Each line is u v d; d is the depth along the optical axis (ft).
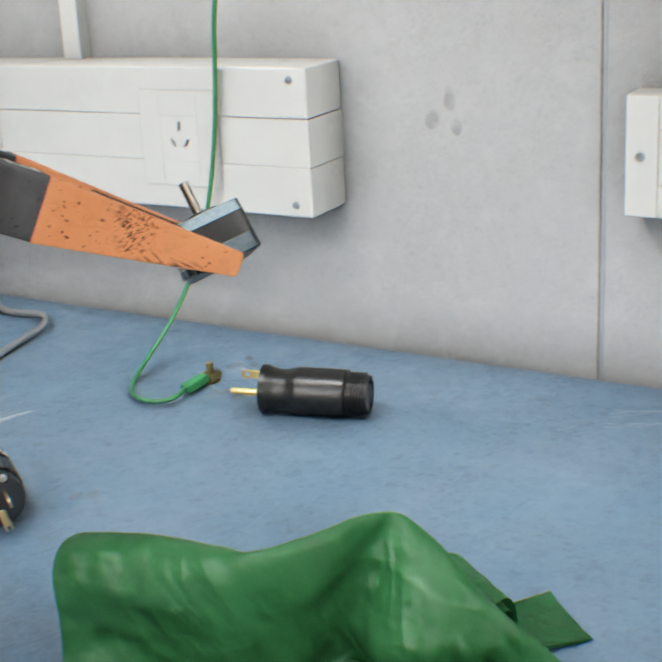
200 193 3.293
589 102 2.853
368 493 2.499
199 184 3.280
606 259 2.954
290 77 3.036
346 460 2.655
